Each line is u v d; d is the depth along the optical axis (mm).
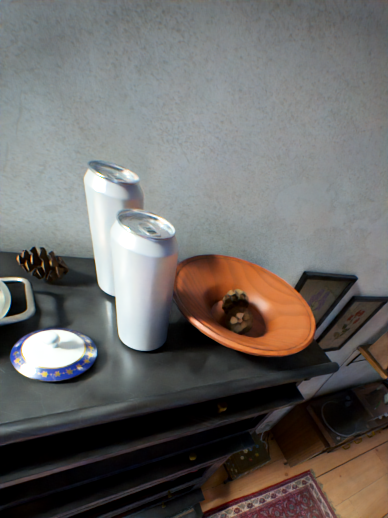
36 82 261
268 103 350
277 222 515
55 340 262
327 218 557
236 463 1633
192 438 635
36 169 313
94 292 372
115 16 247
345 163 468
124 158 338
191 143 353
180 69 293
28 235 366
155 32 265
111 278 347
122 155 334
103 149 322
